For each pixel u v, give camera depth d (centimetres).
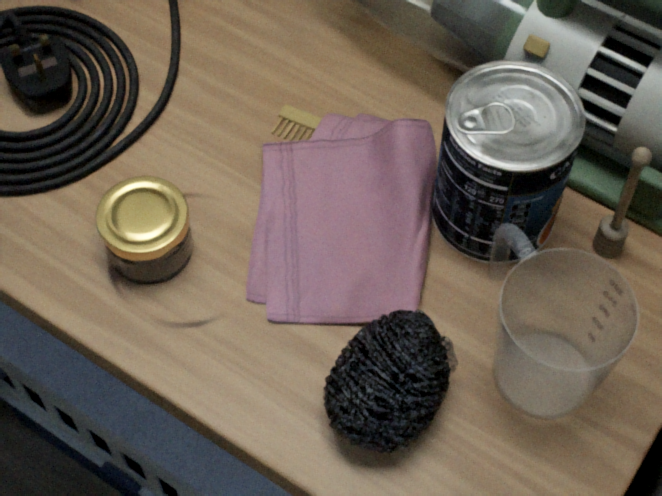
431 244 77.0
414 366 66.2
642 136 73.7
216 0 89.0
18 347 110.7
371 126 81.2
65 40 85.8
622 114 73.6
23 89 80.8
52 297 74.8
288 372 72.0
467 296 74.9
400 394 65.9
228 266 76.1
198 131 82.1
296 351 72.7
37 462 158.5
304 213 77.4
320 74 85.0
